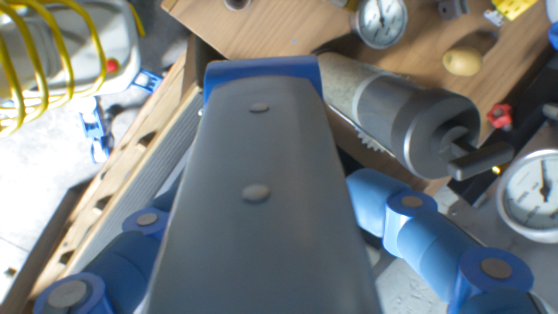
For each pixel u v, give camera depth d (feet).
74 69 3.012
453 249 0.282
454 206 1.742
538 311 0.213
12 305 2.581
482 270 0.253
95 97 3.238
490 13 1.475
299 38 1.385
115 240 0.322
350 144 1.634
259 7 1.303
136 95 4.113
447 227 0.307
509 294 0.226
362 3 1.283
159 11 3.812
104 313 0.253
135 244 0.315
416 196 0.361
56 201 4.370
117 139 4.261
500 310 0.219
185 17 1.255
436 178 0.783
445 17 1.436
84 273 0.277
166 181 1.287
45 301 0.247
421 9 1.454
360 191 0.386
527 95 1.403
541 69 1.740
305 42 1.397
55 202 4.372
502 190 1.262
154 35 3.900
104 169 3.313
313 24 1.376
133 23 2.933
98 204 2.328
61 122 4.011
